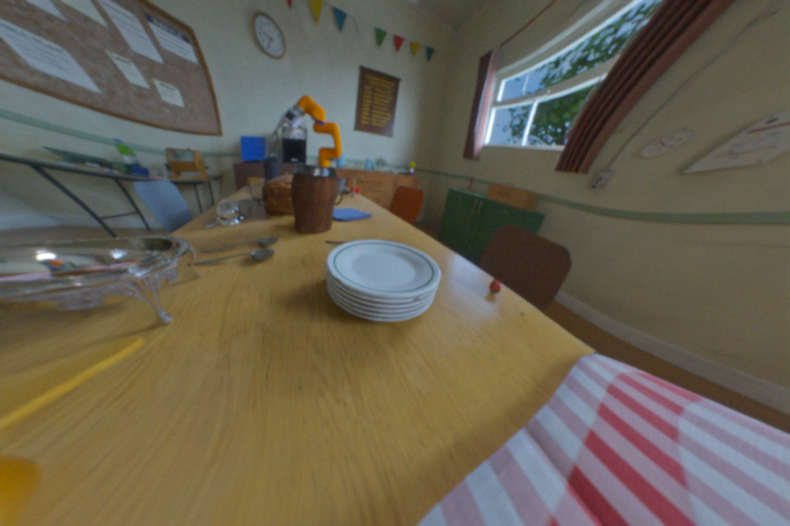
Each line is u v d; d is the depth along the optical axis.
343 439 0.127
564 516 0.096
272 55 1.726
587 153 1.232
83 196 1.747
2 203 1.624
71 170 1.347
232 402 0.134
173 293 0.232
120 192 1.802
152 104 1.609
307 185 0.446
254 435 0.118
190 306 0.218
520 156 1.865
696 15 1.013
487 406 0.159
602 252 1.300
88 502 0.096
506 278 0.794
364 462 0.114
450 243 2.604
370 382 0.176
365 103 2.378
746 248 0.945
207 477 0.099
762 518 0.124
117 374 0.139
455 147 2.751
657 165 1.077
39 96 1.492
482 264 0.897
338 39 1.886
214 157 2.004
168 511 0.092
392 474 0.109
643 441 0.135
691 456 0.138
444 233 2.644
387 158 2.814
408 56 2.235
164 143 1.751
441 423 0.144
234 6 1.549
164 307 0.207
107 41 1.452
